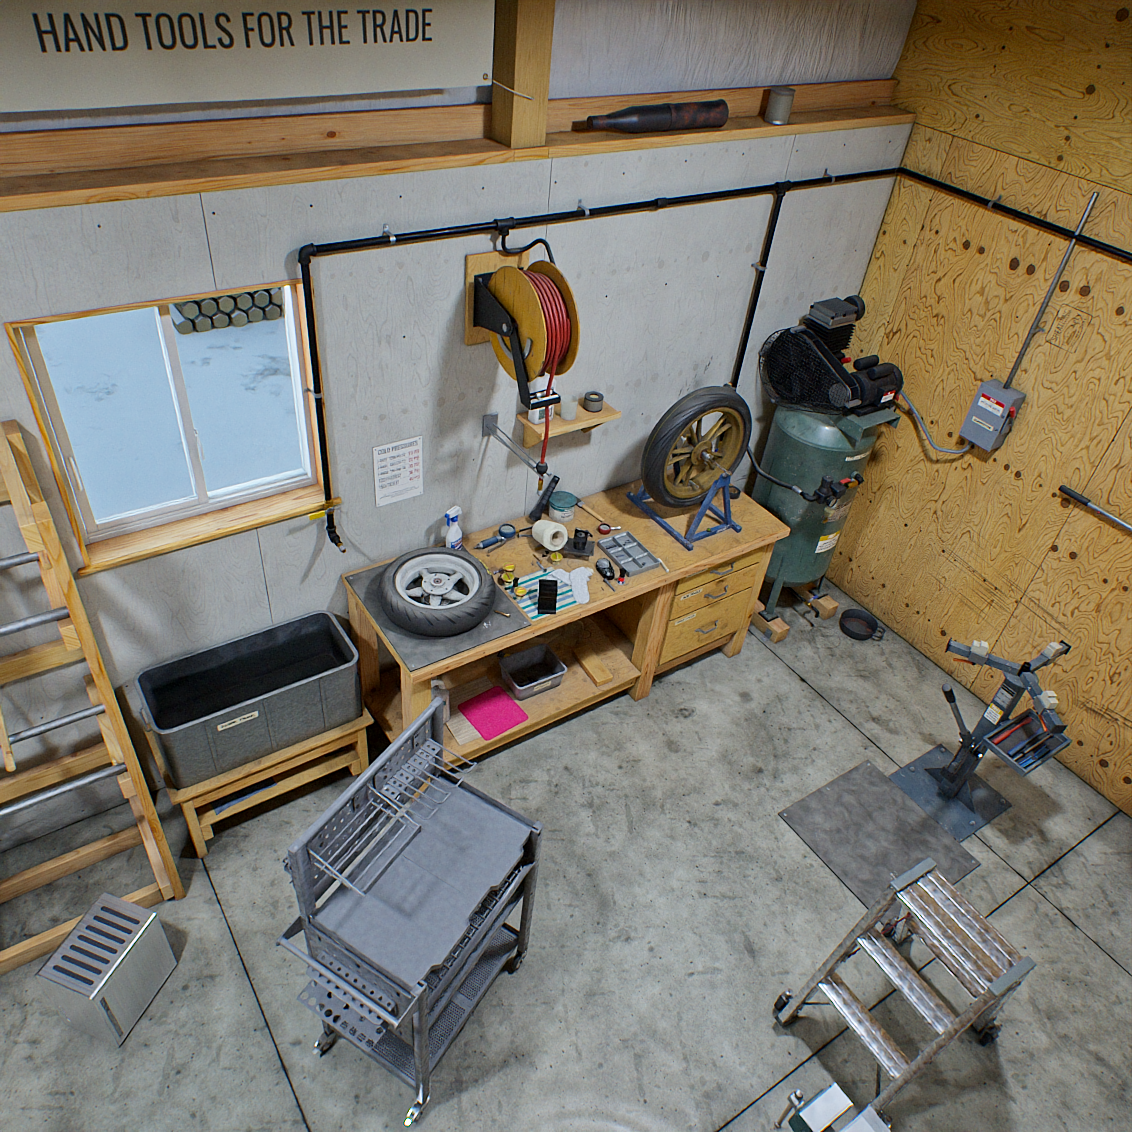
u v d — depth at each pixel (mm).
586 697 4174
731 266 3903
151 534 3167
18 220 2320
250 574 3422
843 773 4230
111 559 3048
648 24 3186
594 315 3627
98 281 2513
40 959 3245
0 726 2850
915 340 4347
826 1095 2099
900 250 4265
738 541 4093
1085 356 3700
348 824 2516
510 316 3106
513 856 2776
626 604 4415
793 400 4301
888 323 4445
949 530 4517
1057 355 3795
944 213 4024
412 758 2711
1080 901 3810
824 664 4789
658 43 3252
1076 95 3431
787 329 4162
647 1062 3156
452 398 3469
